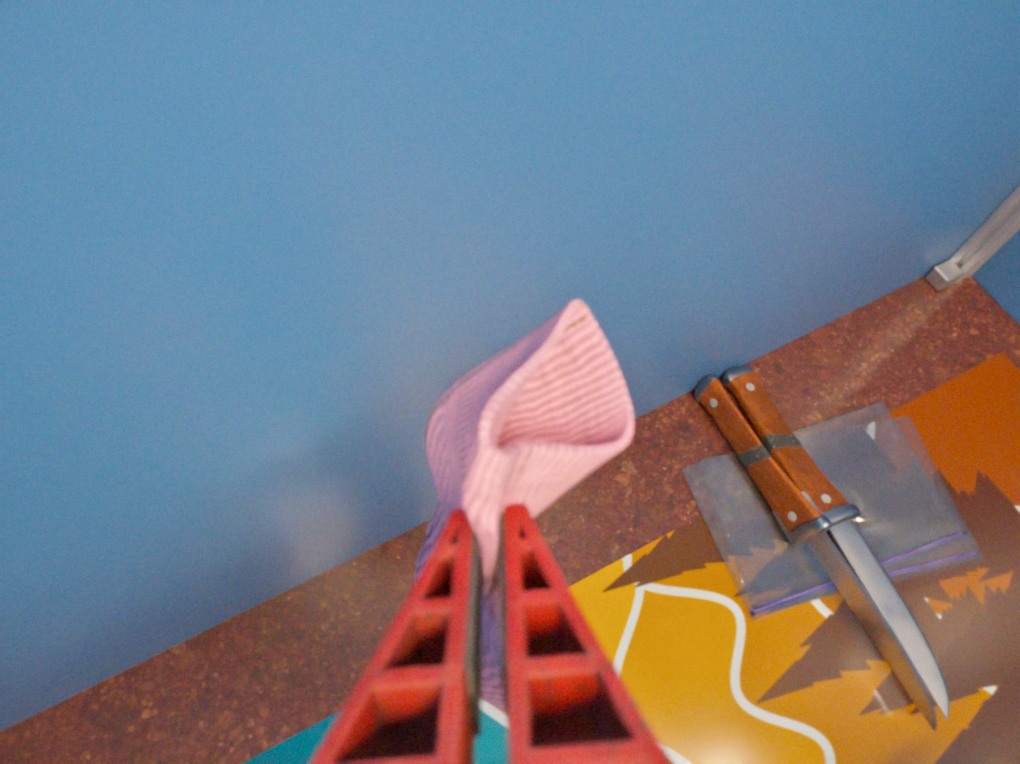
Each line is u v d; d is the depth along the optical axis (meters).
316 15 0.157
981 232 0.569
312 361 0.270
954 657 0.471
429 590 0.110
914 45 0.289
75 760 0.441
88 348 0.207
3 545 0.272
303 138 0.182
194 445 0.279
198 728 0.450
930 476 0.531
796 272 0.450
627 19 0.202
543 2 0.183
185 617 0.437
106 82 0.147
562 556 0.503
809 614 0.484
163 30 0.144
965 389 0.565
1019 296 0.584
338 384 0.293
